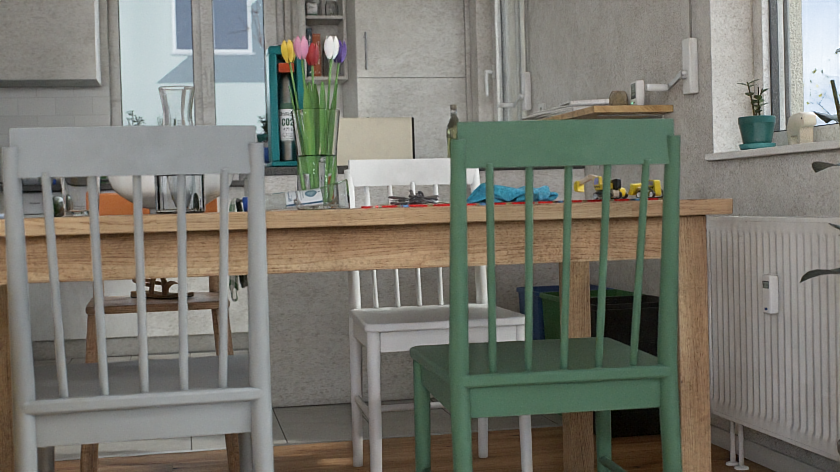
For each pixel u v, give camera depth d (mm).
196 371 2033
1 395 2708
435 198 2317
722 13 3346
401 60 6064
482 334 2847
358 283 3186
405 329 2789
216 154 1770
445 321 2808
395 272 3213
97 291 1760
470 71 6142
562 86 4669
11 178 1700
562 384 1932
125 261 2103
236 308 5910
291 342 4216
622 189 2526
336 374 4253
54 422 1769
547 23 4833
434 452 3384
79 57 5958
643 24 3827
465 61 6141
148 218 2049
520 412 1922
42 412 1755
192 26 6503
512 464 3200
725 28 3349
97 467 3086
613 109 3567
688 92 3431
